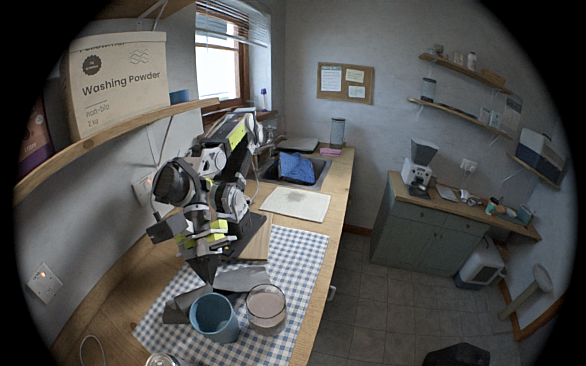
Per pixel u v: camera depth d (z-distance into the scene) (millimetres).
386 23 790
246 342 348
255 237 598
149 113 263
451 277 1422
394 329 1115
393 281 1461
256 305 340
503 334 791
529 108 573
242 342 347
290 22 976
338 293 1398
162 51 254
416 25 711
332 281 1490
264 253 546
